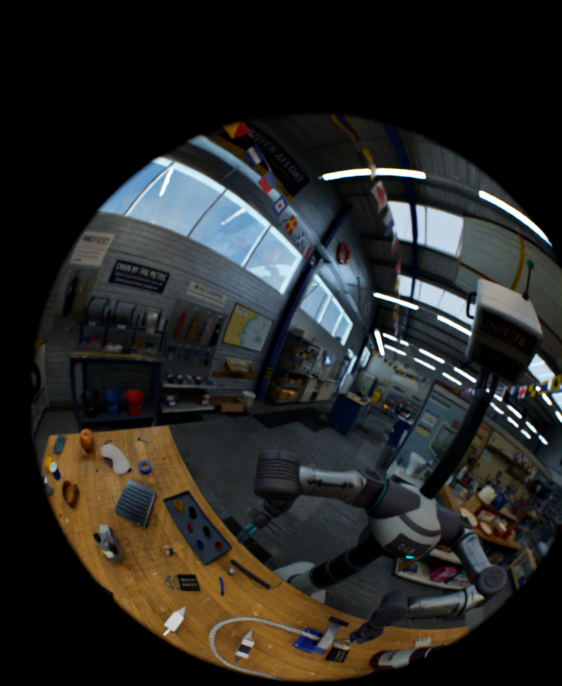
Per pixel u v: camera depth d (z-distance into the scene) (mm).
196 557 216
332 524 1385
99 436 251
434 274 3768
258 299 2592
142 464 346
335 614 163
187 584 119
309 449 2743
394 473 2373
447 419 2396
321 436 3439
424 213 1525
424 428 2629
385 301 7671
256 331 2951
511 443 1487
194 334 1764
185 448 1461
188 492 394
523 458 1147
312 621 135
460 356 7601
